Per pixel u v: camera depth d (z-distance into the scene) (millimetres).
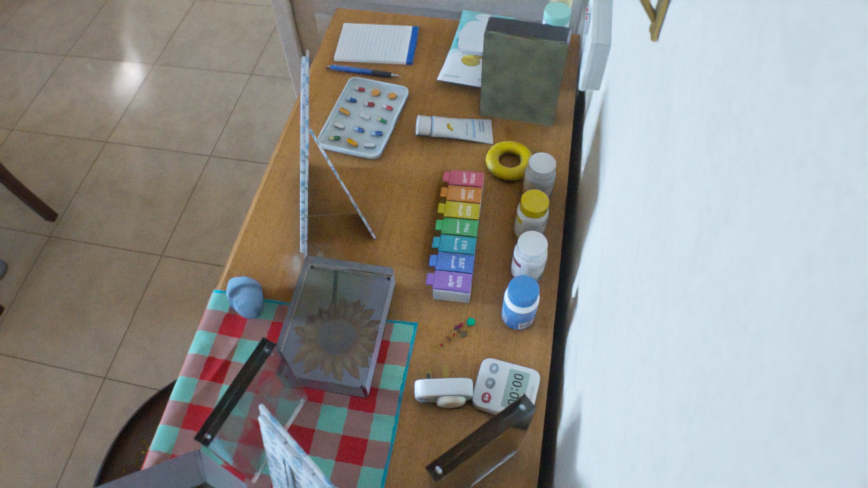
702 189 340
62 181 2182
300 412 812
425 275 923
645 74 562
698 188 348
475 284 913
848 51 195
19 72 2506
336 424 803
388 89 1128
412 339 867
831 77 205
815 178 208
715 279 297
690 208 358
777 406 211
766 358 226
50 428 1697
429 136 1070
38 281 1958
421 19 1239
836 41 204
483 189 1007
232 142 2266
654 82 516
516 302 812
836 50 204
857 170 181
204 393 826
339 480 765
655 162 470
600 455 505
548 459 855
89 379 1777
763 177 255
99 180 2181
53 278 1964
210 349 861
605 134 782
